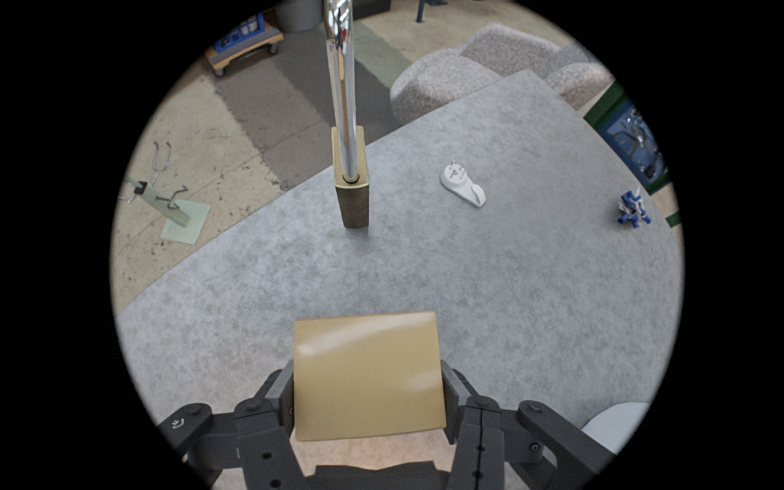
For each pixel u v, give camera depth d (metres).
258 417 0.072
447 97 0.582
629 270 0.205
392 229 0.190
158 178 1.084
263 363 0.155
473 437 0.063
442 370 0.115
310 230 0.182
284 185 1.142
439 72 0.780
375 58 1.443
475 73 0.799
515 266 0.193
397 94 0.705
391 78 1.404
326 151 1.216
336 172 0.136
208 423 0.068
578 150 0.237
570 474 0.058
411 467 0.060
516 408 0.164
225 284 0.165
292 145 1.206
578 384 0.173
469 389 0.106
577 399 0.170
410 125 0.219
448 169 0.201
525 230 0.202
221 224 1.060
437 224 0.195
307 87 1.322
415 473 0.057
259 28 1.291
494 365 0.171
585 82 0.415
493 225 0.200
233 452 0.069
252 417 0.071
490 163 0.217
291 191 0.189
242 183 1.123
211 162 1.136
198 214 1.055
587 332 0.185
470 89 0.771
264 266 0.172
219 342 0.155
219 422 0.072
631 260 0.209
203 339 0.154
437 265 0.186
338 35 0.064
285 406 0.088
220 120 1.208
